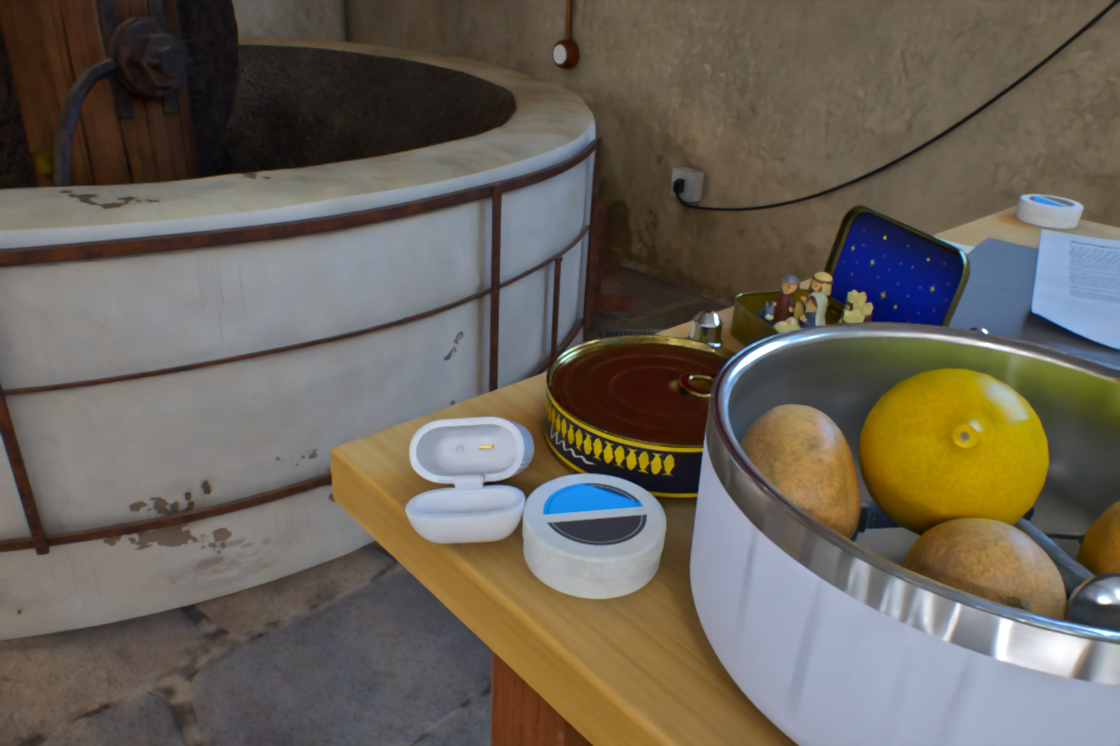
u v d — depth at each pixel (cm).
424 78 251.7
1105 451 28.9
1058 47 169.5
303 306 117.9
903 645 18.6
